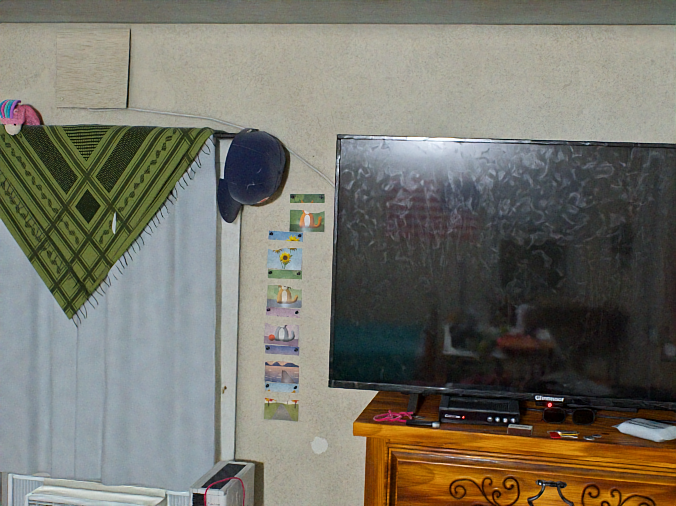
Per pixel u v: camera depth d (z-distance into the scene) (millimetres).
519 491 2288
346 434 2850
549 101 2667
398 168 2477
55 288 2882
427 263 2483
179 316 2812
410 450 2342
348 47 2767
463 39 2701
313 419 2867
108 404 2872
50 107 2964
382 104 2760
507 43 2678
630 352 2420
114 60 2899
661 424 2302
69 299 2875
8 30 2973
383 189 2487
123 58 2890
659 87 2607
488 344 2474
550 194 2423
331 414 2855
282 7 2508
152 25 2880
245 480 2694
